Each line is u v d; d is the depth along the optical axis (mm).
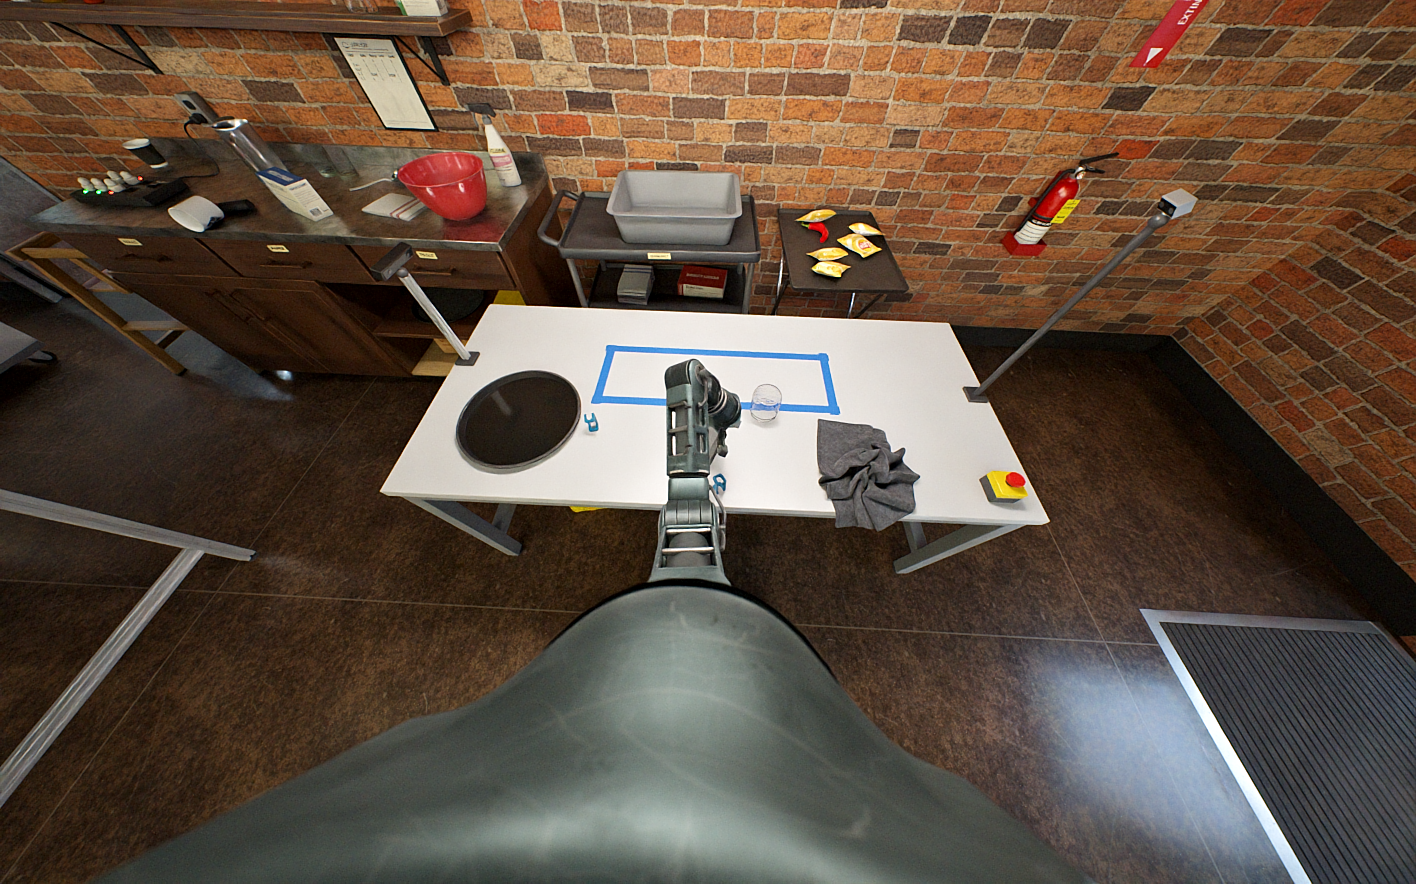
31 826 1093
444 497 949
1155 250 1791
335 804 67
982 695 1316
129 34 1316
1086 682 1343
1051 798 1167
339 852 57
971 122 1410
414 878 54
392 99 1430
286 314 1636
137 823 1100
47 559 1519
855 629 1427
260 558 1536
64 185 1783
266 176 1279
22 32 1325
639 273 1765
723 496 940
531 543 1592
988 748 1233
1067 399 2112
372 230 1314
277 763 1180
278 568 1515
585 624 115
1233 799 1173
